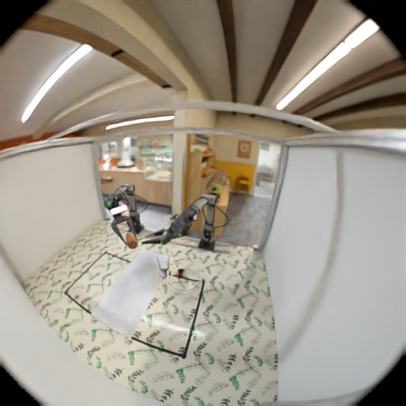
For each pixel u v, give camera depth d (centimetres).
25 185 45.8
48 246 67.3
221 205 238.8
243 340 44.3
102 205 127.0
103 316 47.1
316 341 20.0
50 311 34.3
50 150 61.3
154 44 68.9
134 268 82.8
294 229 60.8
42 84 79.4
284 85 172.2
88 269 72.3
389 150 9.3
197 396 19.5
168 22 60.7
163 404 13.6
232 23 53.9
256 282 78.2
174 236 63.7
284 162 78.7
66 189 84.1
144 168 353.3
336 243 29.6
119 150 597.9
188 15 51.8
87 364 20.1
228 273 86.1
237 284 77.5
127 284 70.0
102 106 318.2
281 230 76.8
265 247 100.2
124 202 379.8
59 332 27.3
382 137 10.0
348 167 26.2
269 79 152.2
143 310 56.7
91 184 112.0
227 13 41.3
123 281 71.4
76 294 52.5
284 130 407.1
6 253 28.1
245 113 422.4
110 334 39.6
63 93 149.8
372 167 16.4
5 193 30.0
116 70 145.5
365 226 18.8
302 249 49.8
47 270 57.2
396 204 9.1
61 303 42.6
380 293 8.2
